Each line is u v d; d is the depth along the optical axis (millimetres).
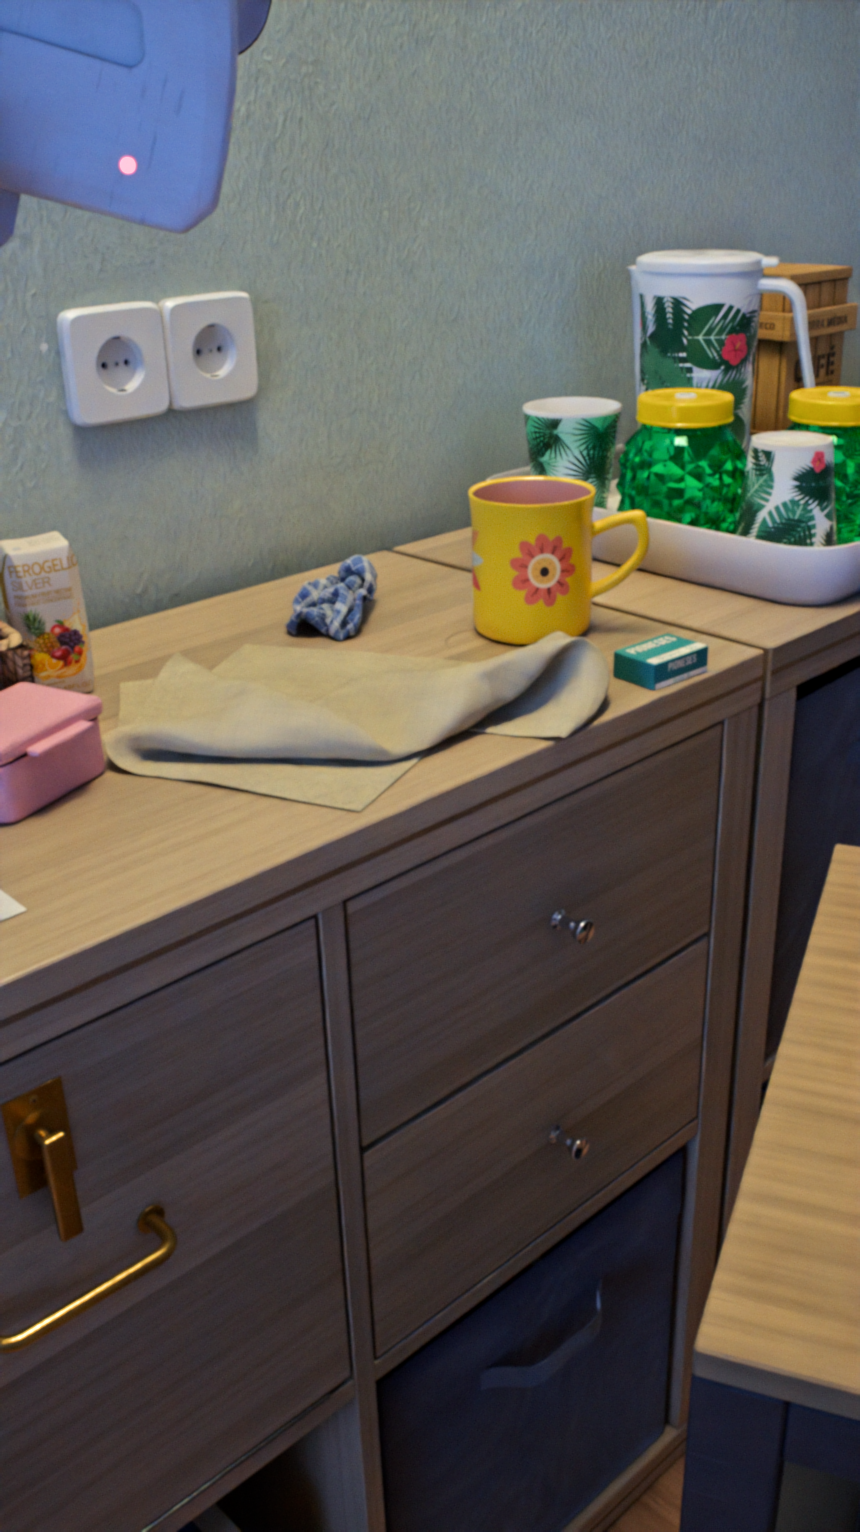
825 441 1018
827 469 1001
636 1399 1138
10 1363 638
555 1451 1064
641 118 1290
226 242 1019
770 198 1462
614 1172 983
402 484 1211
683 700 868
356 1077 756
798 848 1052
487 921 795
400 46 1076
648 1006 950
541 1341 998
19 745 699
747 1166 608
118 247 960
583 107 1233
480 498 955
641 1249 1064
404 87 1090
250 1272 738
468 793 748
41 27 342
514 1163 889
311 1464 926
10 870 664
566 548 913
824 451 995
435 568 1123
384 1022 757
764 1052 1111
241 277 1037
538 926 832
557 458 1154
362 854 703
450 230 1166
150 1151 662
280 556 1139
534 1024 859
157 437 1026
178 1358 718
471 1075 828
